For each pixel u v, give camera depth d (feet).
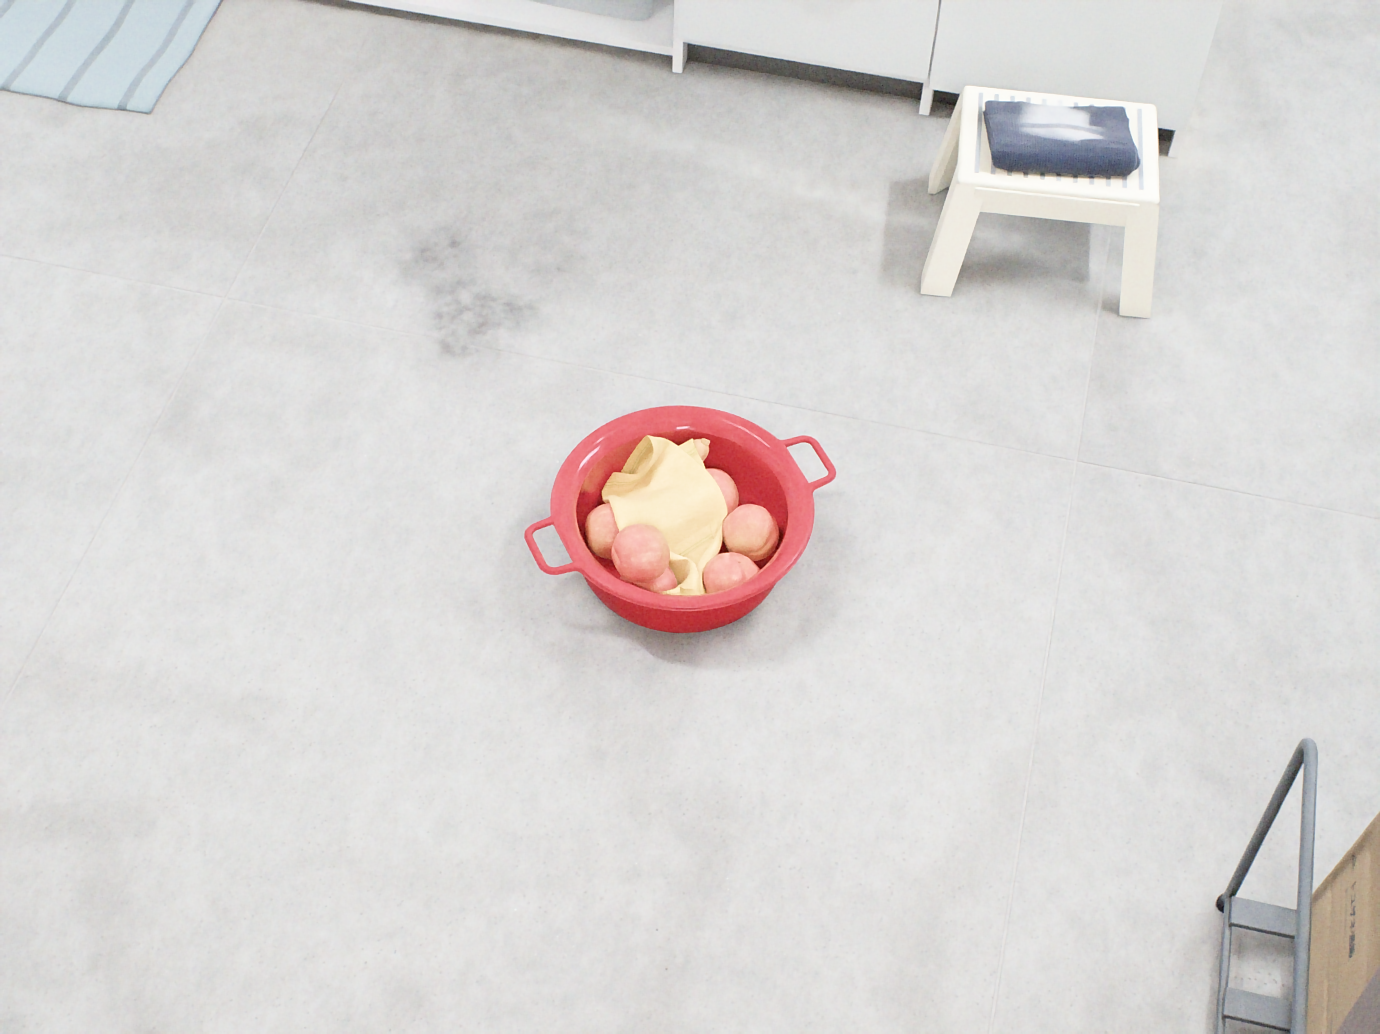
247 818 8.602
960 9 10.979
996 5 10.904
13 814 8.586
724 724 8.965
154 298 10.571
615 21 11.895
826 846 8.584
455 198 11.121
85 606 9.291
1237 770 8.877
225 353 10.332
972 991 8.174
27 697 8.966
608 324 10.531
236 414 10.067
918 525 9.720
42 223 10.913
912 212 11.140
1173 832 8.669
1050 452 10.039
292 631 9.230
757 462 9.554
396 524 9.644
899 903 8.420
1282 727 9.028
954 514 9.769
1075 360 10.448
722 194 11.195
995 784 8.801
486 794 8.706
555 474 9.868
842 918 8.369
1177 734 8.990
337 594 9.371
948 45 11.181
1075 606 9.431
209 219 10.965
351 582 9.417
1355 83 11.955
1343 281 10.873
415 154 11.346
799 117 11.632
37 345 10.335
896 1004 8.130
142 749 8.808
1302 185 11.363
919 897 8.440
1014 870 8.537
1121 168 10.145
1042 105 10.560
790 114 11.647
